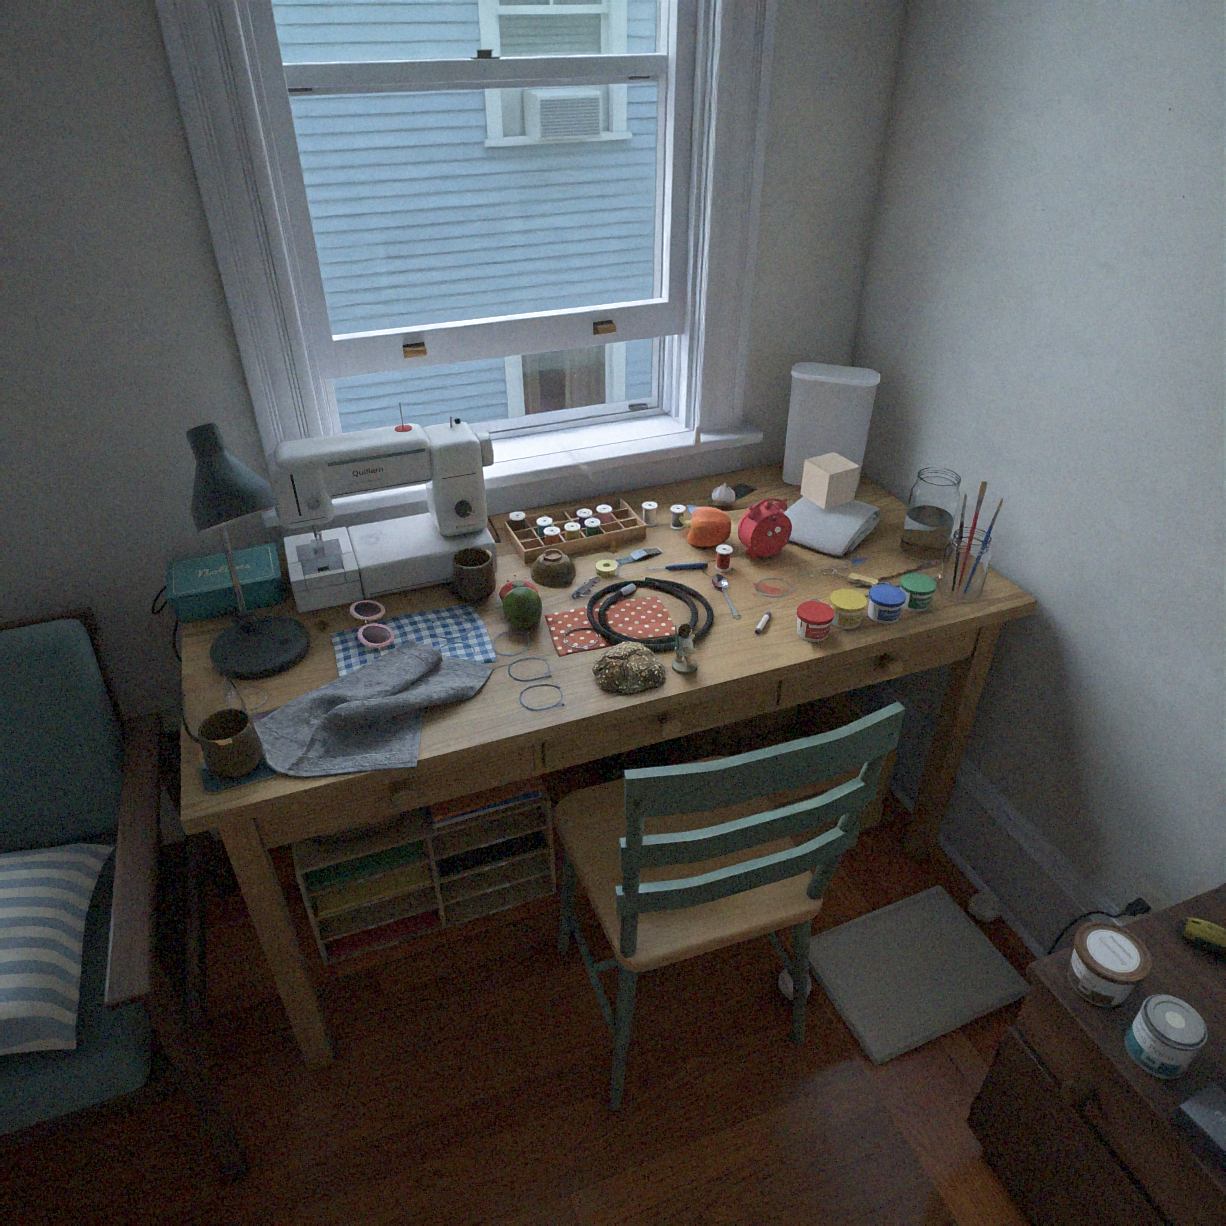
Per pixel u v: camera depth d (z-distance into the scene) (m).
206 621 1.650
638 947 1.425
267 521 1.759
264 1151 1.603
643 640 1.582
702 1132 1.629
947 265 1.782
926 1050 1.753
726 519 1.833
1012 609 1.688
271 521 1.762
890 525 1.939
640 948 1.424
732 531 1.918
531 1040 1.770
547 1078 1.709
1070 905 1.810
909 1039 1.740
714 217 1.809
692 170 1.797
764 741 2.451
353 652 1.571
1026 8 1.490
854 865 2.120
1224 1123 1.084
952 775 1.987
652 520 1.931
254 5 1.421
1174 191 1.321
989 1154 1.493
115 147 1.416
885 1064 1.731
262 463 1.765
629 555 1.833
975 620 1.665
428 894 1.954
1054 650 1.731
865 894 2.053
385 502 1.828
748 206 1.826
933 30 1.689
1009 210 1.611
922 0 1.698
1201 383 1.344
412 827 1.822
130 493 1.705
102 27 1.334
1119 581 1.557
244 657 1.524
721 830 1.214
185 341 1.600
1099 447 1.537
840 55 1.749
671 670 1.532
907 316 1.924
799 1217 1.517
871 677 1.706
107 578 1.775
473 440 1.659
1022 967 1.901
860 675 1.691
